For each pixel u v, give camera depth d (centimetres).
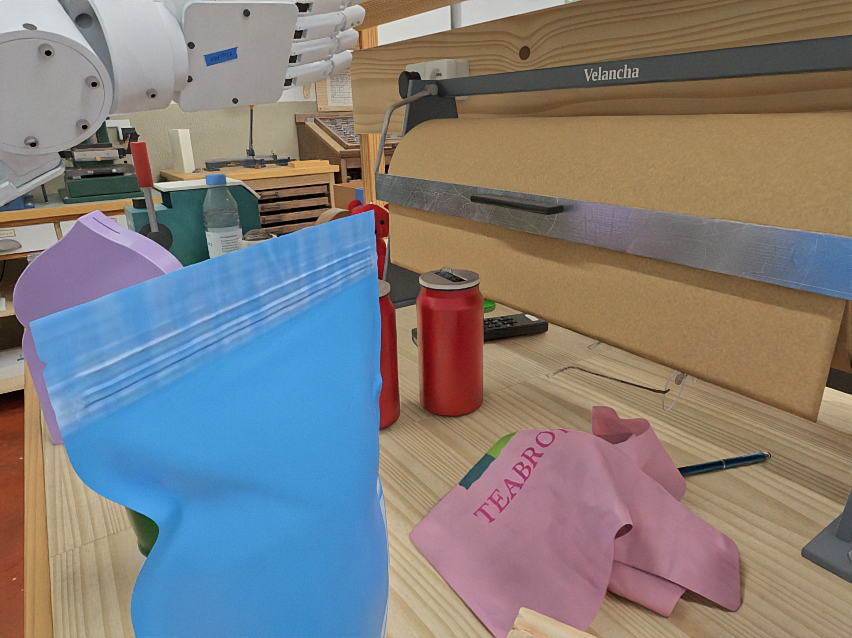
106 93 32.2
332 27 43.6
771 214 40.2
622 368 69.1
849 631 34.0
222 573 21.4
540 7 420.8
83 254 51.0
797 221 38.8
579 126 58.6
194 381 20.7
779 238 38.6
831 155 38.5
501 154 64.1
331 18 43.2
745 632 34.2
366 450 28.0
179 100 38.4
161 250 56.1
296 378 24.7
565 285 57.7
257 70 40.4
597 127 56.5
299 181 292.4
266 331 24.3
